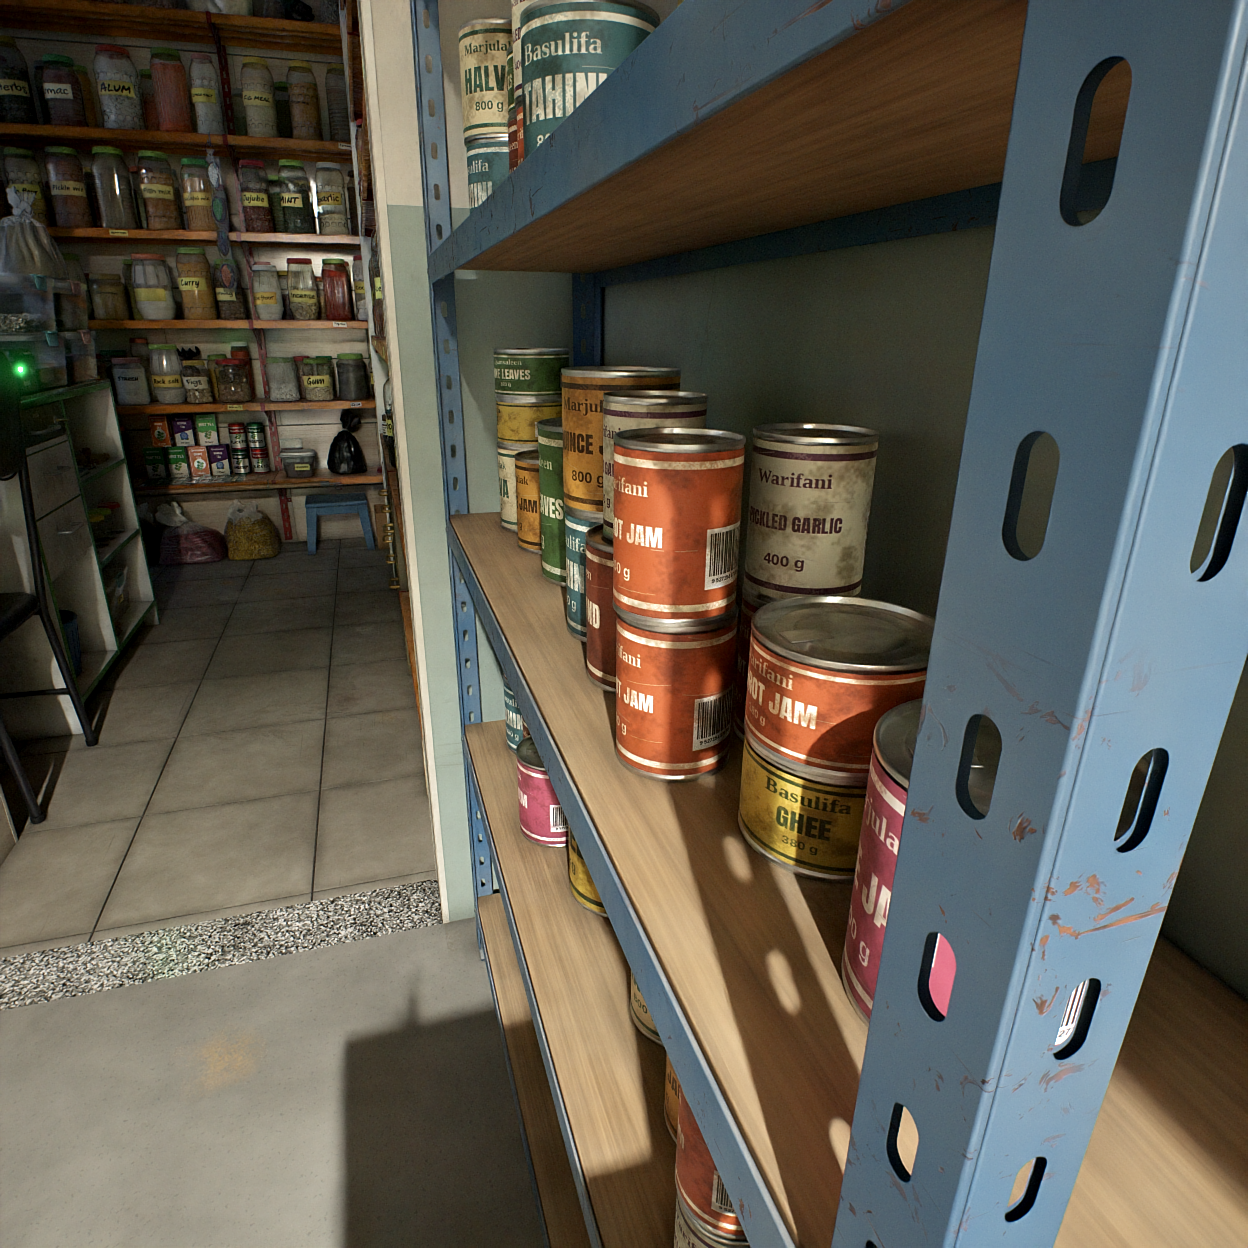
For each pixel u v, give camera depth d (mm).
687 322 847
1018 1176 260
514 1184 1048
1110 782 126
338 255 3807
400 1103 1158
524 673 645
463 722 1279
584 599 694
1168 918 371
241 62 3433
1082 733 120
